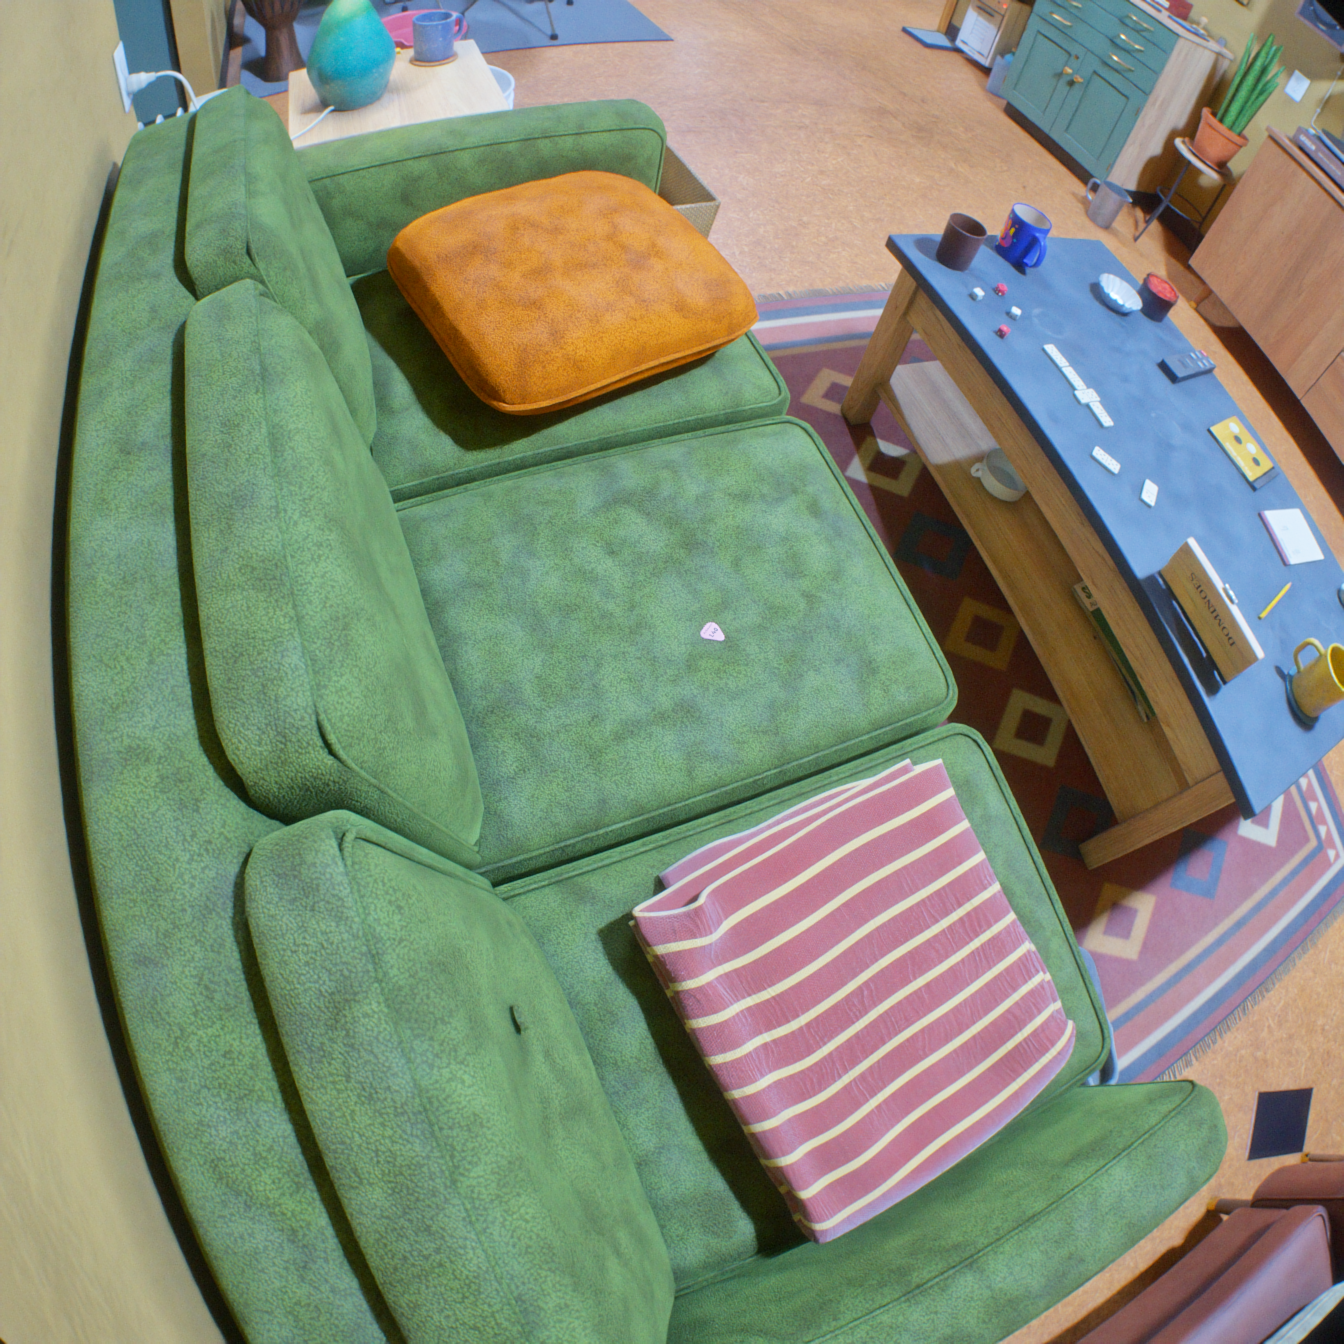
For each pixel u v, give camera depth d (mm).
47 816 437
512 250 970
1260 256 1809
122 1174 341
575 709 877
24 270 510
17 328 498
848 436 1660
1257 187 1693
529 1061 532
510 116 1095
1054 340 1229
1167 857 1344
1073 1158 607
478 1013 456
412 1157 349
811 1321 518
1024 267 1316
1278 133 1506
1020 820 918
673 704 901
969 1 2810
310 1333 314
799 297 1850
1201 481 1144
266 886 406
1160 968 1247
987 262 1302
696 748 886
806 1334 505
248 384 535
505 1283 334
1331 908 1334
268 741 440
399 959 414
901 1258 566
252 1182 352
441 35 1189
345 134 1108
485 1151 378
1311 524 1168
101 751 443
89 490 521
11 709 422
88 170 688
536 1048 554
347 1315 325
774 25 2754
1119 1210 541
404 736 552
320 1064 368
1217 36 1779
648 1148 707
